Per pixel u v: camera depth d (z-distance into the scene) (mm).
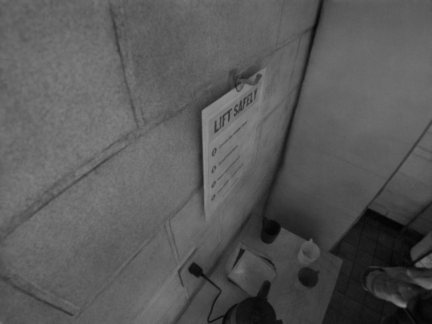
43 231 207
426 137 1421
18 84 140
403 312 437
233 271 878
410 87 628
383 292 573
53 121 174
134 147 270
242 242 977
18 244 188
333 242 1268
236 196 760
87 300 312
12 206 171
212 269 948
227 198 683
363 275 714
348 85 742
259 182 981
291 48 594
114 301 380
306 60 790
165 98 278
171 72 266
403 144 743
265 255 948
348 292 1639
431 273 595
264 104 602
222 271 912
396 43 582
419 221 1818
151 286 489
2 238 172
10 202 168
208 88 348
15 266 192
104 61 189
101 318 365
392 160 802
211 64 326
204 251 723
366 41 627
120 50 197
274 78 581
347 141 869
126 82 220
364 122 785
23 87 144
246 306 623
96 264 299
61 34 149
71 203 225
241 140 521
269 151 890
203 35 282
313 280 831
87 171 226
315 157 1004
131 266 381
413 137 708
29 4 122
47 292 240
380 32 589
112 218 290
